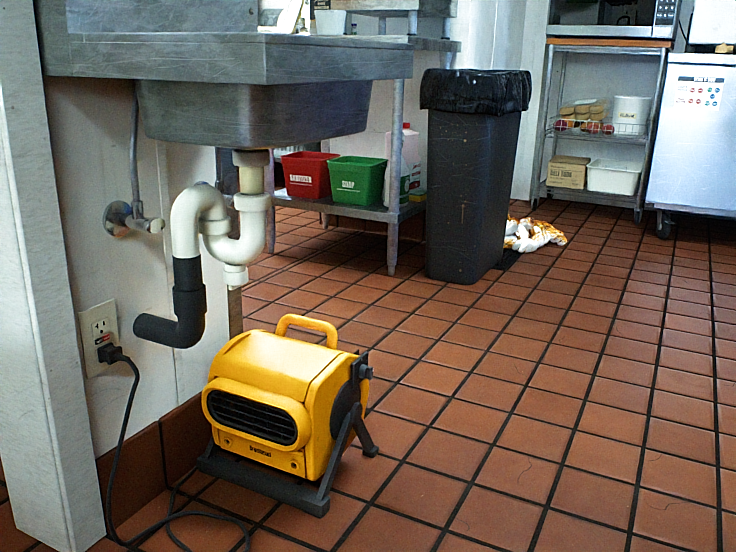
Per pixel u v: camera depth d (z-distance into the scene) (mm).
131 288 1071
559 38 3209
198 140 816
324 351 1216
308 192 2560
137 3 894
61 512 1014
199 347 1261
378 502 1205
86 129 934
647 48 3054
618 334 1981
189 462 1279
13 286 892
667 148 2886
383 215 2376
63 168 911
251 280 2365
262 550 1078
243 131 784
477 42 2887
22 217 853
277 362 1183
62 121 896
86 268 979
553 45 3245
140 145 1034
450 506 1199
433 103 2166
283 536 1113
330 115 891
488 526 1149
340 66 827
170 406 1212
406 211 2419
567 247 2899
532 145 3744
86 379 1016
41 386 938
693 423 1495
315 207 2504
